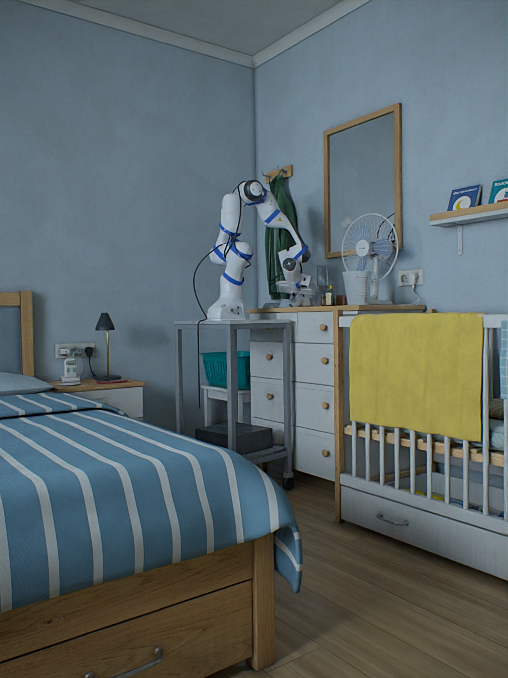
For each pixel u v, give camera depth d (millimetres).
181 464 1407
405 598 1856
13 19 3117
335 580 1990
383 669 1486
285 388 3002
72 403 2158
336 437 2528
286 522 1410
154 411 3645
